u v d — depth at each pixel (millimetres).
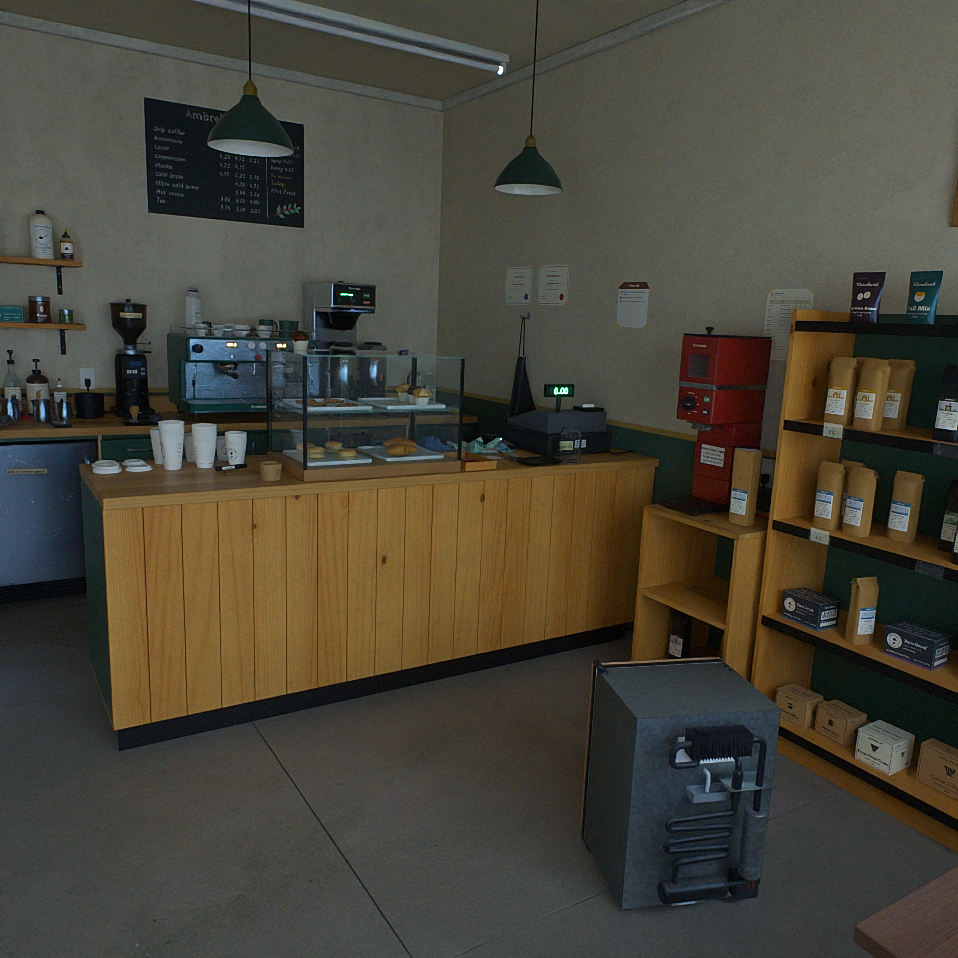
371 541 3151
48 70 4185
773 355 3293
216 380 4528
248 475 3048
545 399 4629
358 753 2878
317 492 2971
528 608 3632
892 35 2797
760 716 2124
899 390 2689
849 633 2765
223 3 3567
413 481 3175
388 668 3300
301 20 3752
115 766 2732
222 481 2923
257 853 2327
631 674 2302
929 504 2785
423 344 5609
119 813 2482
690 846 2078
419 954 1985
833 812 2651
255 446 4513
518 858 2355
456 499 3322
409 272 5454
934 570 2437
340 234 5155
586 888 2243
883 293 2886
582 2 3584
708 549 3579
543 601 3671
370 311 4875
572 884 2256
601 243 4135
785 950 2051
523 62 4451
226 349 4357
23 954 1934
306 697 3171
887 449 2899
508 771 2806
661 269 3793
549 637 3730
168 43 4400
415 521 3239
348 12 3827
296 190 4958
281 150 3015
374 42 3956
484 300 5102
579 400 4370
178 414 4669
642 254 3892
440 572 3347
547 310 4556
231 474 3036
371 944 2010
